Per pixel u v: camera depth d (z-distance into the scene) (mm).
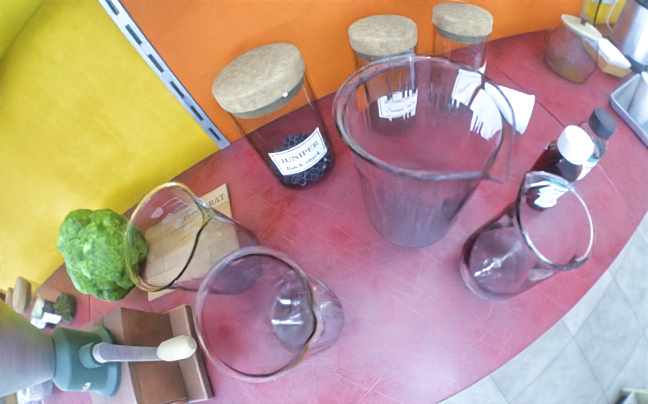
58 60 151
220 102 194
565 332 738
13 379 54
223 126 361
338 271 260
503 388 732
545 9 323
